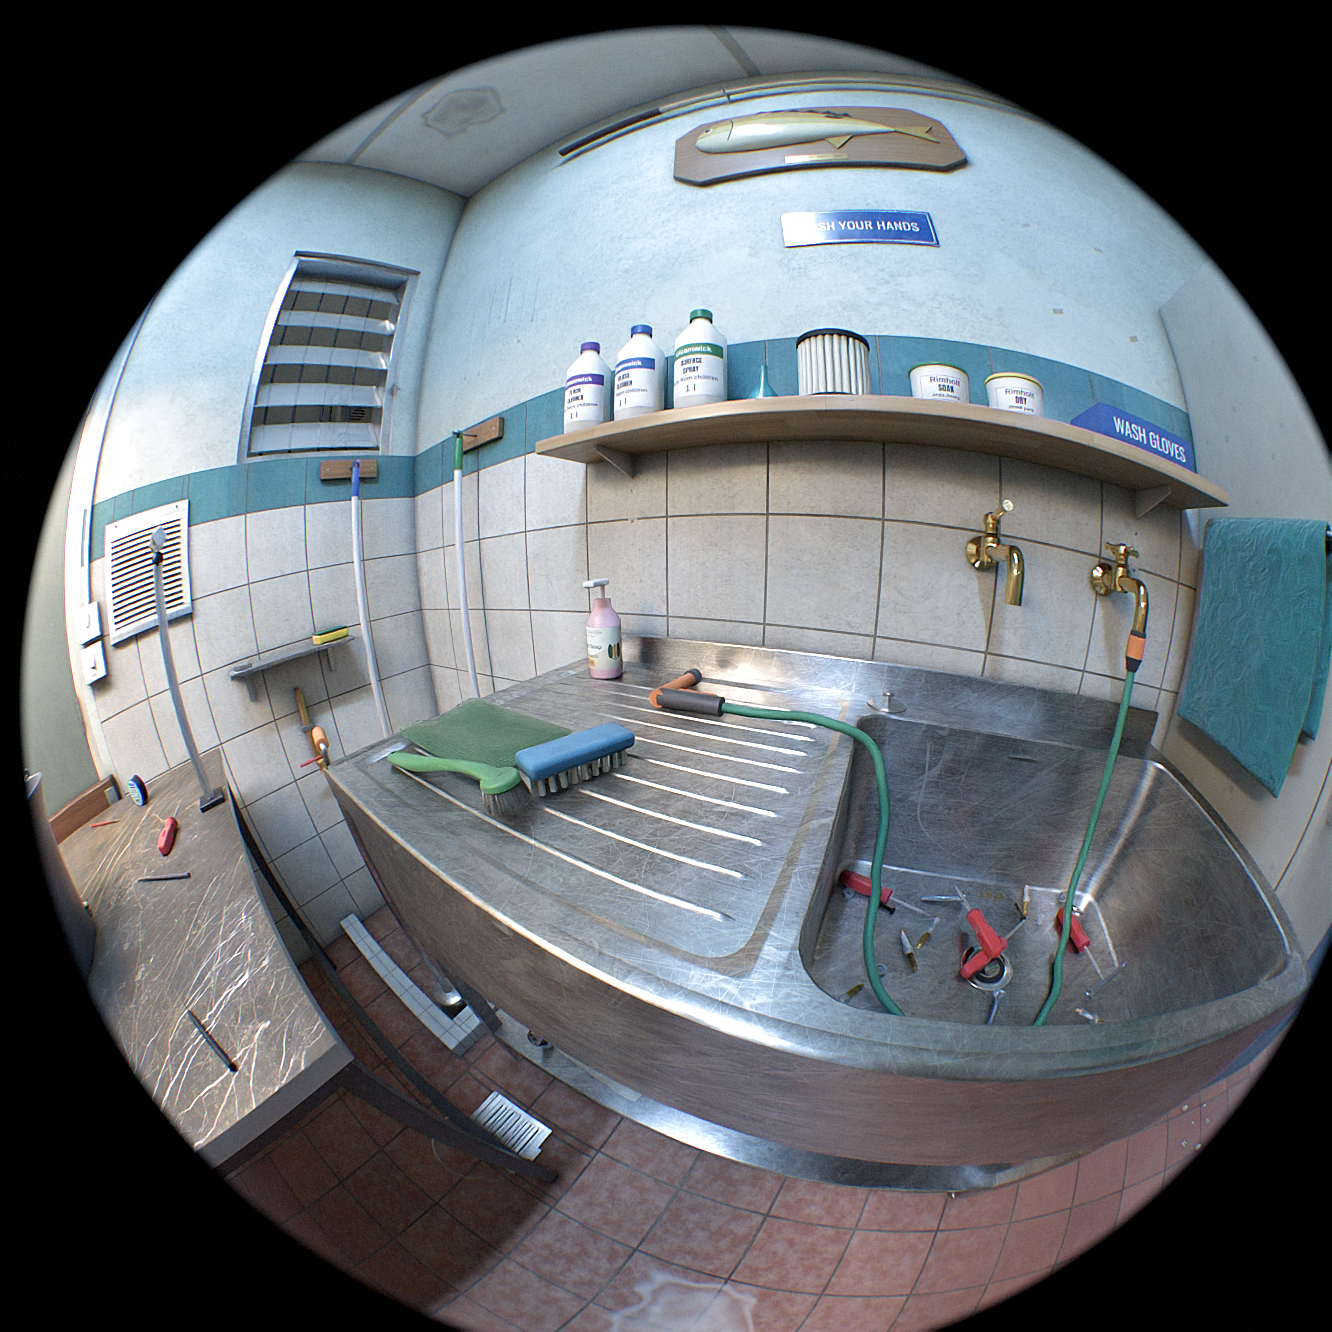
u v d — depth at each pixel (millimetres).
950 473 516
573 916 248
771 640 743
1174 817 309
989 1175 236
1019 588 369
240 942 185
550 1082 672
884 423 455
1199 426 195
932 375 385
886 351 477
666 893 279
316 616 853
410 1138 395
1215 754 276
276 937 218
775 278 487
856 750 585
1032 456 416
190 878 210
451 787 401
